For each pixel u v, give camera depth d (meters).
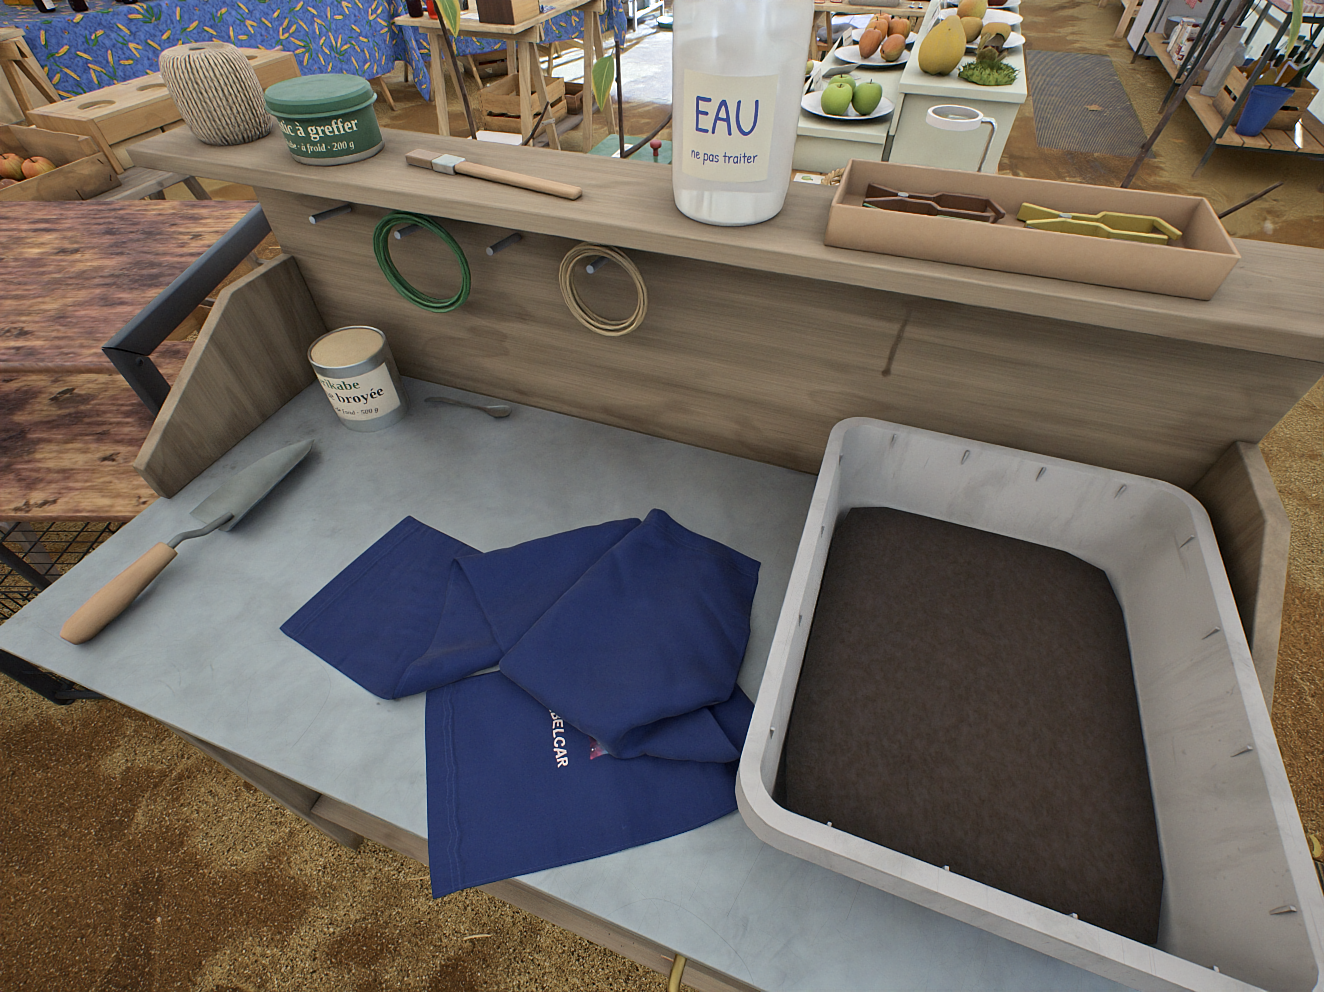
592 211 0.499
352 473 0.750
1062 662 0.524
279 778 0.944
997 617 0.550
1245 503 0.510
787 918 0.443
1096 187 0.452
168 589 0.638
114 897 1.142
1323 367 0.483
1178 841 0.423
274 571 0.652
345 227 0.731
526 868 0.463
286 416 0.824
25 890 1.150
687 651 0.546
